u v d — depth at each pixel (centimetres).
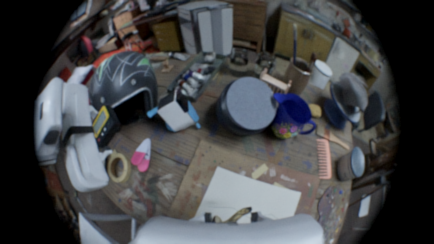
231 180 34.8
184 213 30.8
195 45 121.0
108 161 38.5
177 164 38.4
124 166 35.5
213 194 33.2
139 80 30.5
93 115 19.4
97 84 22.7
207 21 94.3
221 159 37.8
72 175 9.1
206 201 32.4
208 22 95.7
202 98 49.0
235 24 150.3
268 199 31.6
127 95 27.8
